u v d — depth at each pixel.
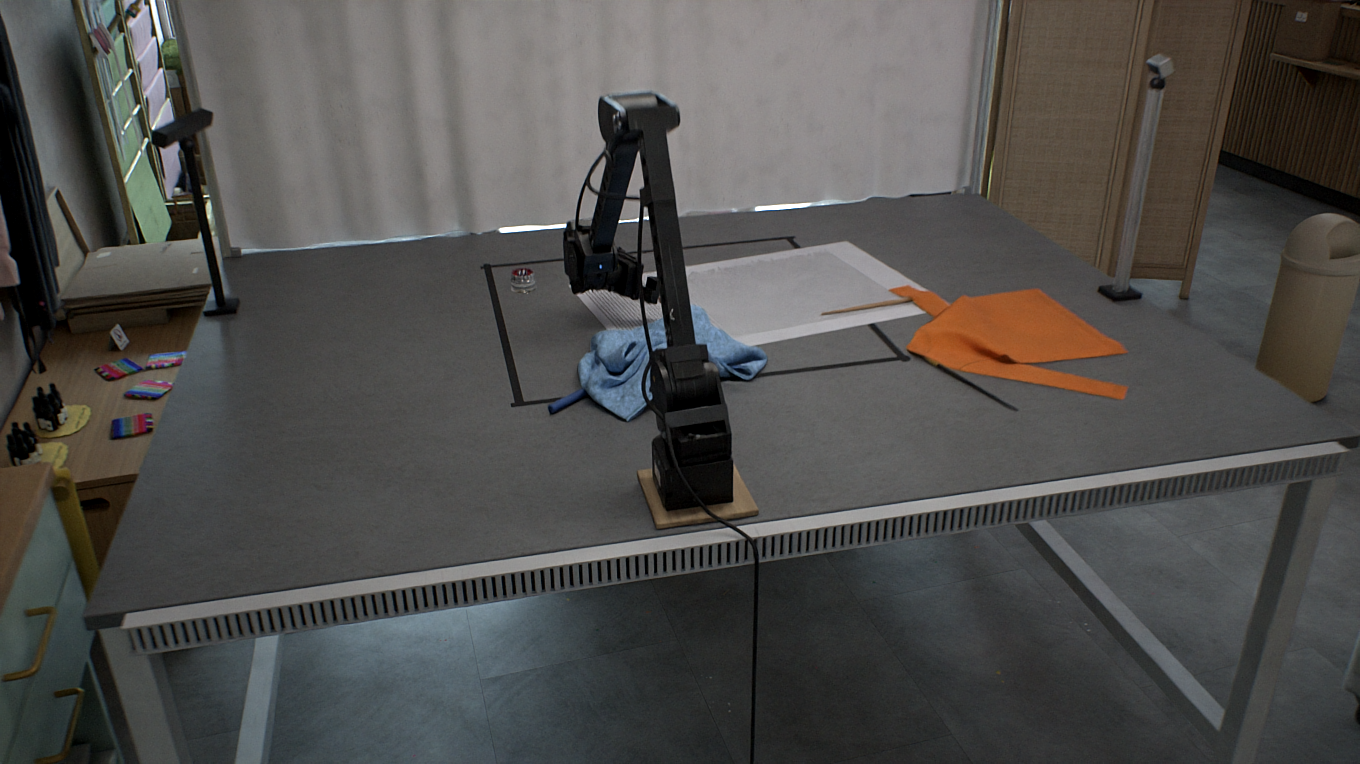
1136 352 1.975
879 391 1.853
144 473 1.645
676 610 2.717
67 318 3.353
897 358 1.964
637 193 2.647
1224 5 3.940
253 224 2.491
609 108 1.534
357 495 1.584
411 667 2.544
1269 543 2.937
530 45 2.445
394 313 2.173
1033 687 2.462
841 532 1.522
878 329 2.077
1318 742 2.306
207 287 3.290
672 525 1.500
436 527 1.510
